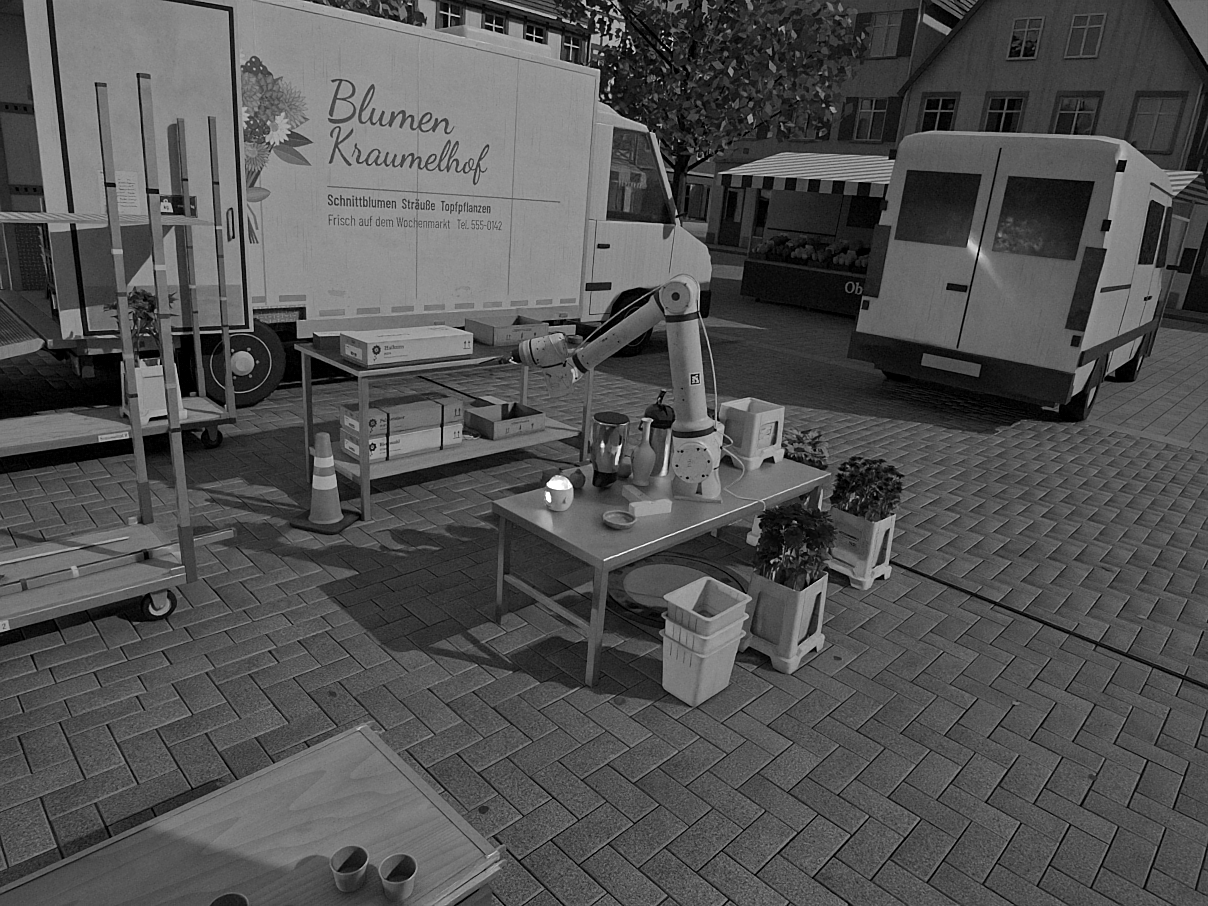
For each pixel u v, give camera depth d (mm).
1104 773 2451
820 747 2483
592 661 2663
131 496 3881
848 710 2683
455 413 4292
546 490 2830
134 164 4382
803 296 13568
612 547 2591
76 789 2040
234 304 4953
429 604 3135
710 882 1950
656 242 8086
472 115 6026
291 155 5137
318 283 5536
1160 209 7807
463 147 6053
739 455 3488
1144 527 4654
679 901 1886
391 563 3442
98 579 2703
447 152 5965
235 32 4483
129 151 4347
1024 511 4758
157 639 2735
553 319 7256
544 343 2884
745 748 2452
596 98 6852
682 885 1931
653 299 2864
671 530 2765
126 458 4363
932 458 5679
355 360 3687
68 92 4088
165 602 2833
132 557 2831
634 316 2908
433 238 6101
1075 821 2237
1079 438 6626
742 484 3285
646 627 3109
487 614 3101
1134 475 5717
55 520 3546
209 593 3065
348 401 5841
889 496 3587
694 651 2554
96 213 4344
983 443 6201
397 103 5560
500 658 2816
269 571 3279
